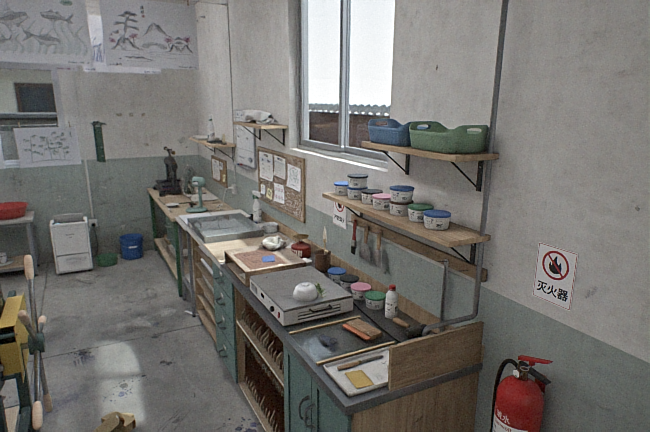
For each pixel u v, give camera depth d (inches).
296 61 125.73
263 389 106.80
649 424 51.91
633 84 49.38
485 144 67.77
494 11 63.94
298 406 75.02
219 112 189.93
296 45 124.65
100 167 213.53
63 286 186.86
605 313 54.75
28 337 82.59
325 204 115.03
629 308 52.27
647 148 48.84
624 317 52.87
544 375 63.21
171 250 206.63
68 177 208.65
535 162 60.73
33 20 142.83
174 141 225.60
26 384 102.90
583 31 53.44
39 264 211.58
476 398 74.81
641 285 50.87
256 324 103.87
